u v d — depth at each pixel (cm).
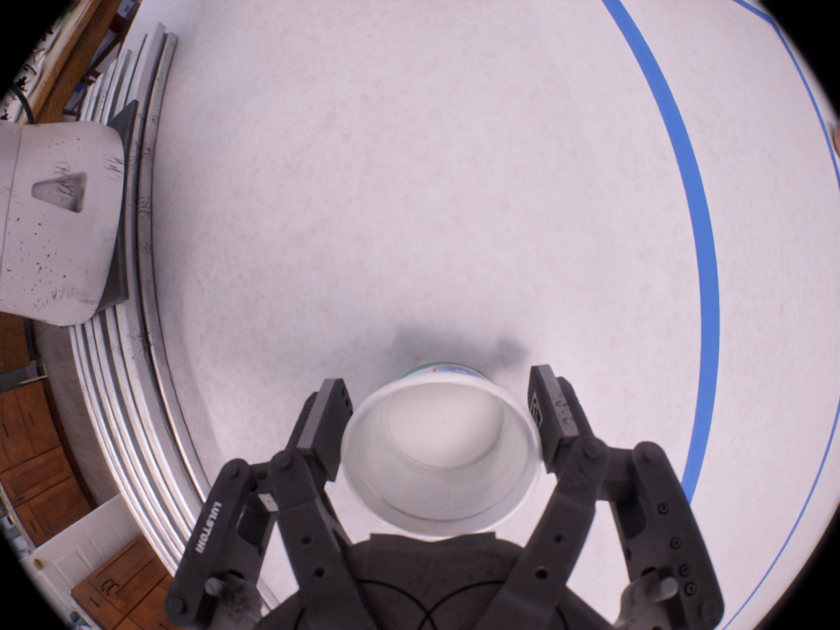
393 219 13.5
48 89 17.0
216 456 16.4
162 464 13.6
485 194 12.9
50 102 20.3
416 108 12.8
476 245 13.2
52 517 85.1
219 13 12.9
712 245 11.6
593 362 13.2
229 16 12.9
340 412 11.3
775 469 11.8
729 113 10.0
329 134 13.3
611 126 11.7
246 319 14.9
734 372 12.0
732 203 11.0
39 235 6.8
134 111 11.0
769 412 11.7
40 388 116.1
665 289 12.3
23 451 81.8
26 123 17.1
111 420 14.1
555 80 11.7
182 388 16.1
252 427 15.6
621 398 13.2
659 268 12.2
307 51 12.8
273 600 17.6
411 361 14.1
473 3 11.5
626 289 12.6
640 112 11.3
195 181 14.4
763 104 8.9
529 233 12.9
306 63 13.0
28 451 86.9
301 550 5.2
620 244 12.4
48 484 95.4
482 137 12.6
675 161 11.4
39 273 7.4
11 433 75.0
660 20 9.6
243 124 13.7
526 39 11.5
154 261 15.4
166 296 15.5
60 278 8.8
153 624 51.9
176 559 16.3
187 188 14.6
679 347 12.5
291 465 8.0
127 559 87.4
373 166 13.3
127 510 120.4
